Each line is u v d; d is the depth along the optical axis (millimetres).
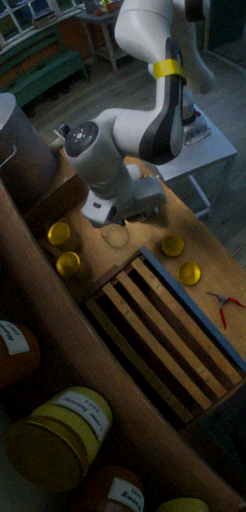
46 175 700
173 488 212
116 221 585
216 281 743
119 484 187
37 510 158
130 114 357
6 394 275
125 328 680
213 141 897
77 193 827
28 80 1714
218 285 739
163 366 703
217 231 1575
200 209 1627
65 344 278
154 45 277
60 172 745
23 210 738
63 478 136
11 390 275
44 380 272
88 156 339
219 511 187
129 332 685
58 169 750
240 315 707
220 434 1271
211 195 1635
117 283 617
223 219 1585
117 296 584
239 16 1644
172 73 293
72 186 775
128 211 554
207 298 737
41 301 294
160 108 328
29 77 1728
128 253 810
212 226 1588
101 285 596
